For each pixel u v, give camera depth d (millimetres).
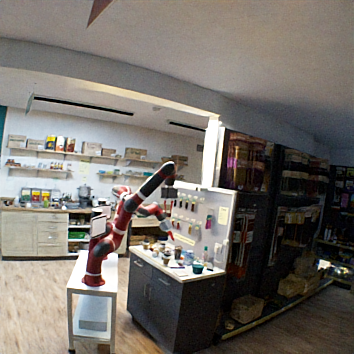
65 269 3949
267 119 3091
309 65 1523
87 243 4572
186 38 1481
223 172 2646
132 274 2781
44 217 4020
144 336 2515
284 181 3200
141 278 2631
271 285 3426
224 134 2609
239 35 1344
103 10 729
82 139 4852
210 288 2292
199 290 2218
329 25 1004
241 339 2565
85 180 4964
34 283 3238
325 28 1042
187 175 6296
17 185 4248
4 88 2814
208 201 2620
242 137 2590
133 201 2050
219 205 2499
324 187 3539
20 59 1541
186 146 6199
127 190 2767
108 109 3753
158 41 1561
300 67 1592
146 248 2729
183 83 2316
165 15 1230
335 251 4443
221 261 2420
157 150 5783
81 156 4877
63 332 2315
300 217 3372
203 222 2655
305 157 3317
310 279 3353
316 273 3603
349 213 4272
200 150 6430
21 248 3832
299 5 925
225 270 2379
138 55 1820
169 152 5958
